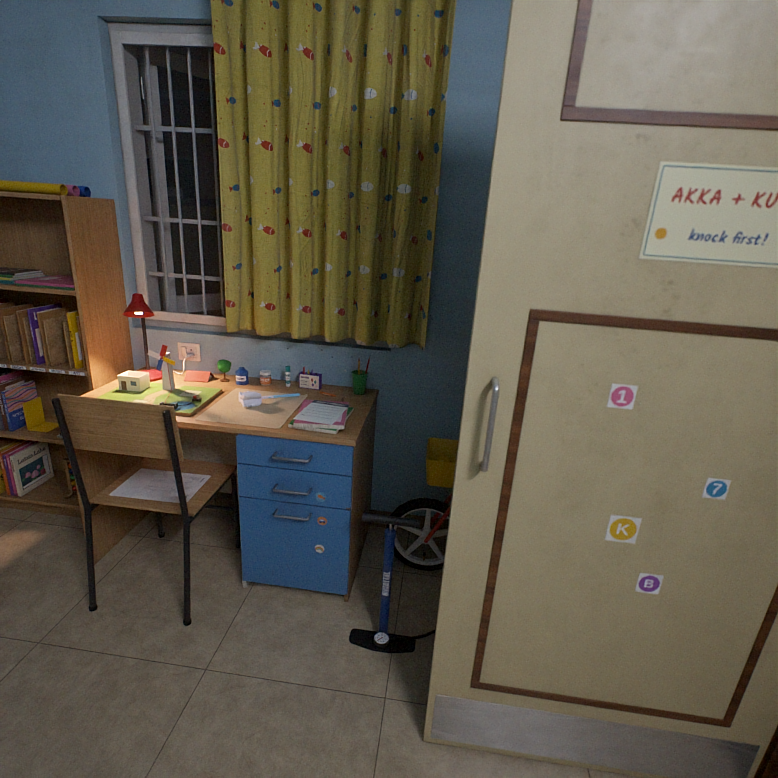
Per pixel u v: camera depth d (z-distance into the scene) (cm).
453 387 213.8
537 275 96.3
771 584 112.0
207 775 130.4
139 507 172.9
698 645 119.7
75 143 199.5
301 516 179.4
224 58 173.1
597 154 88.3
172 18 181.4
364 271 188.7
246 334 223.3
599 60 83.7
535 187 91.3
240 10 174.5
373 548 225.0
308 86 173.1
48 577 194.8
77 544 214.5
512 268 96.5
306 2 164.2
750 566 111.2
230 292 199.7
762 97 82.7
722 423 101.4
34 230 212.8
